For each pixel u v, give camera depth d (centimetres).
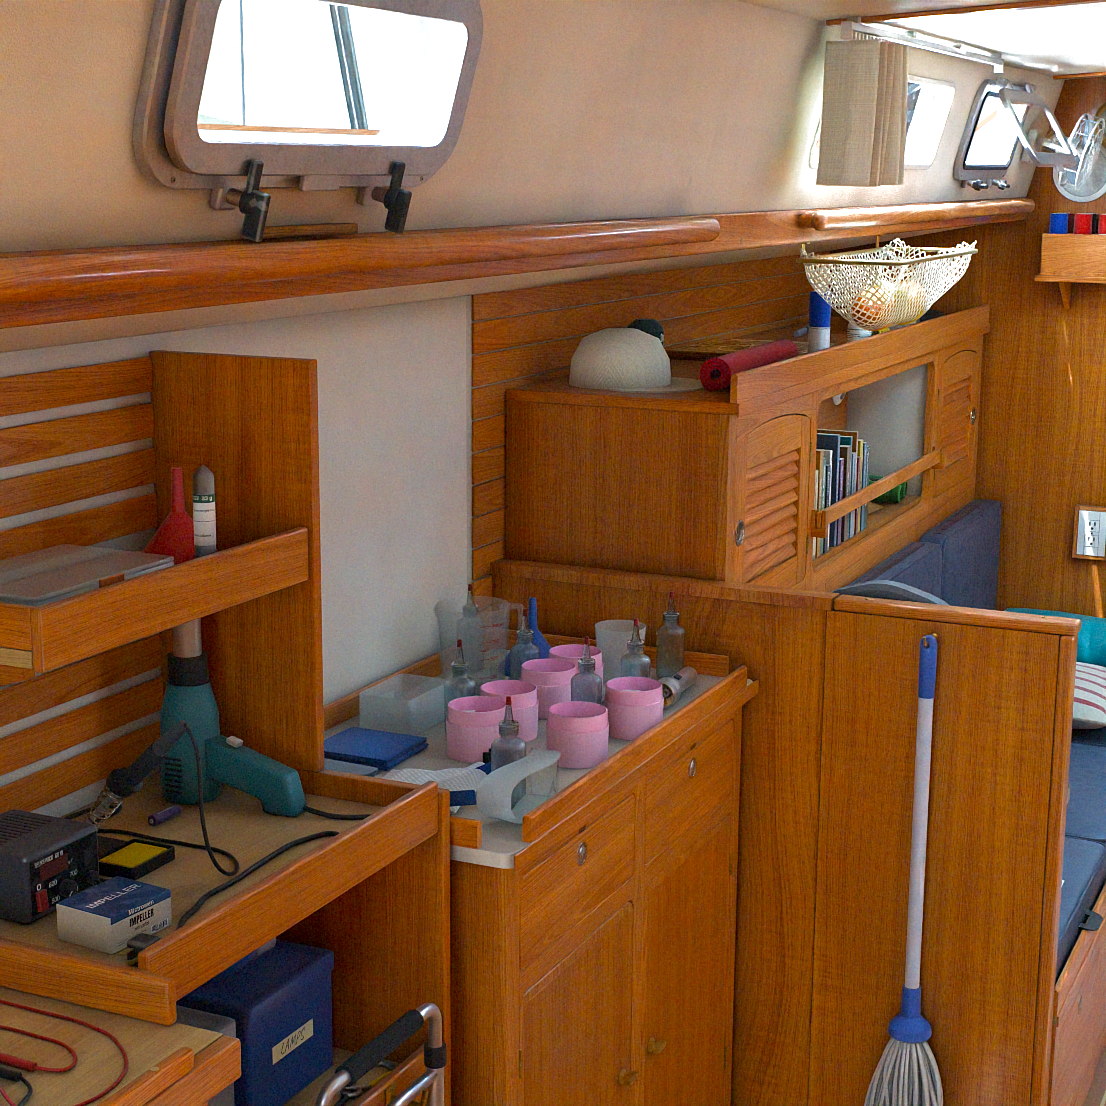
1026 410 482.4
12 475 216.8
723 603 314.2
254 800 236.5
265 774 230.3
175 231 157.9
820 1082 322.1
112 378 230.5
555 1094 256.0
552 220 224.5
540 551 332.3
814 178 310.7
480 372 320.8
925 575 415.9
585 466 325.6
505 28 196.9
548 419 327.0
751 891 321.7
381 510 294.6
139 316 175.6
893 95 292.4
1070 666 291.0
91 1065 166.7
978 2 269.9
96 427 228.6
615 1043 274.7
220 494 236.6
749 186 283.3
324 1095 205.7
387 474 295.3
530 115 209.3
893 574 395.0
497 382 328.3
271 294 170.9
